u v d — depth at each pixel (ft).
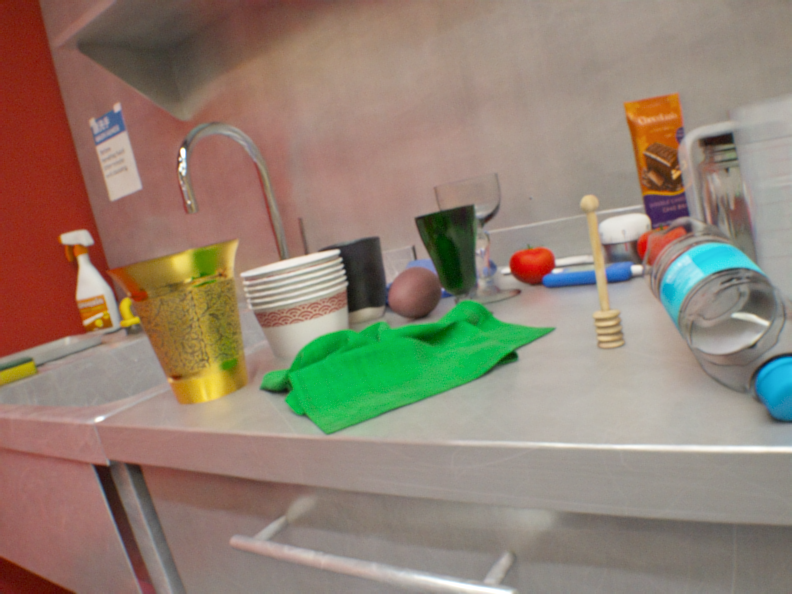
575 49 2.698
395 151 3.374
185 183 3.209
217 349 1.743
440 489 1.121
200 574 1.918
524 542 1.171
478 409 1.200
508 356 1.485
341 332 1.549
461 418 1.173
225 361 1.766
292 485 1.514
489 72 2.952
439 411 1.240
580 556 1.109
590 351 1.399
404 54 3.172
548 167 2.931
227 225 4.287
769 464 0.785
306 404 1.409
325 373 1.475
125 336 4.249
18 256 4.628
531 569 1.180
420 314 2.241
